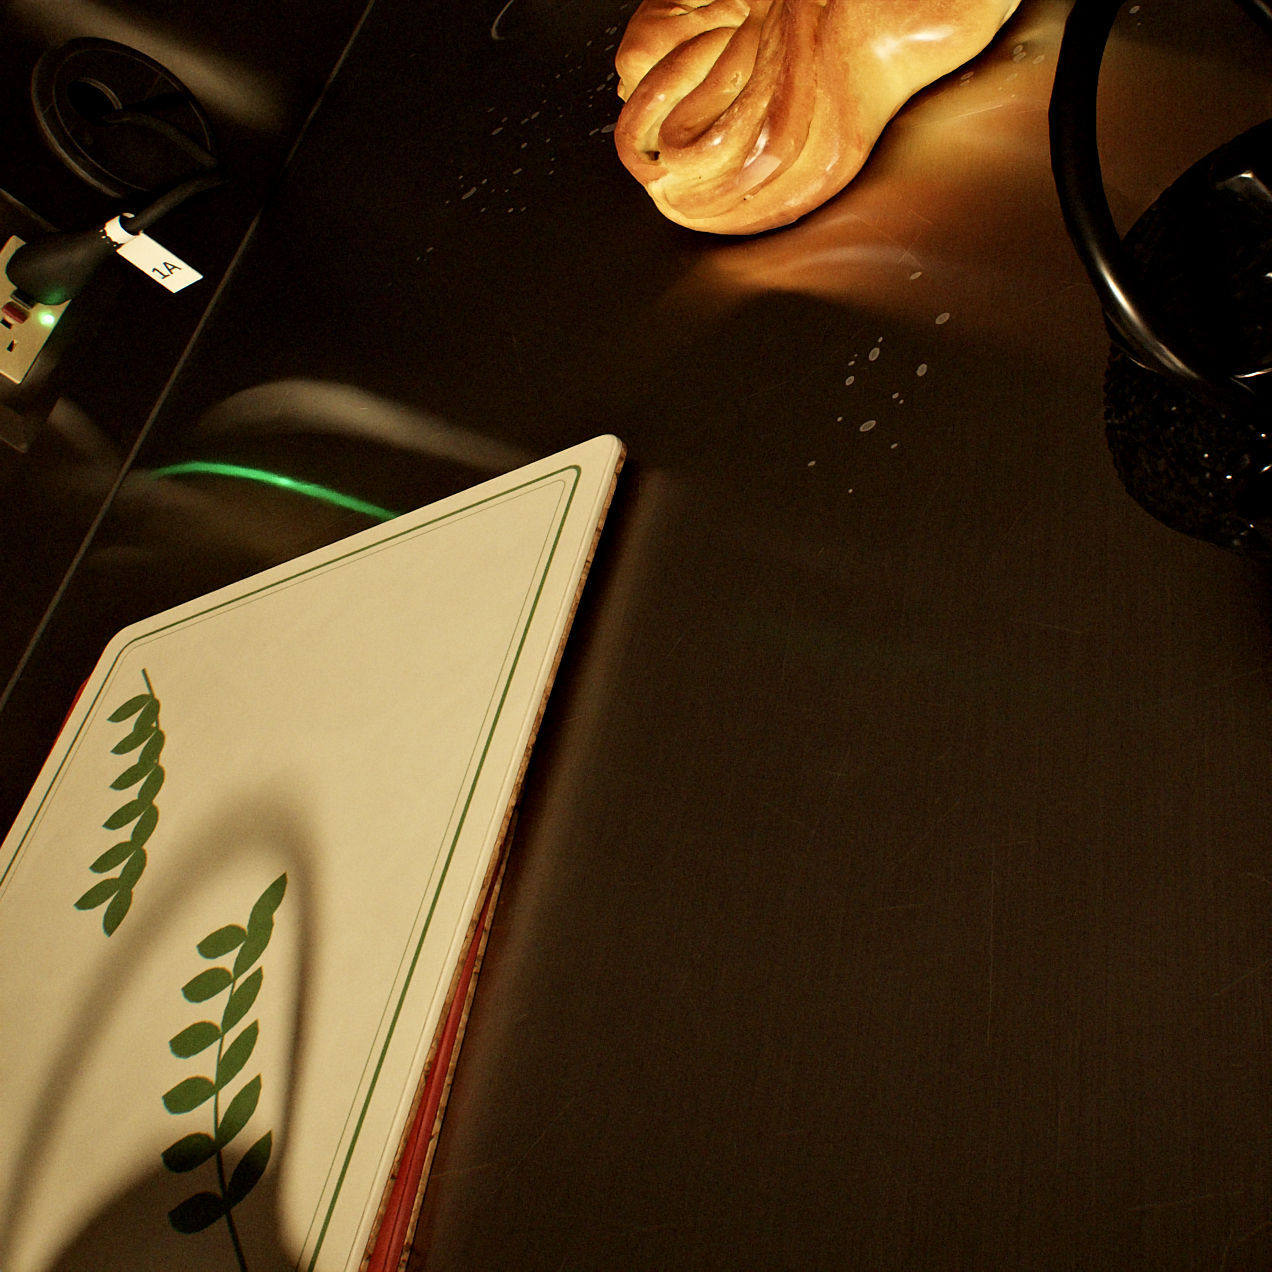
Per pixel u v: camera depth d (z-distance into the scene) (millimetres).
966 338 576
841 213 669
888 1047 414
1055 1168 371
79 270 861
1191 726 427
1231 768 413
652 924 481
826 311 631
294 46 1090
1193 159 573
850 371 599
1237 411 379
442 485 698
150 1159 512
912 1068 407
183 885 594
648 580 584
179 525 803
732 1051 438
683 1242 409
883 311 612
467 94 960
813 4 688
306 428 797
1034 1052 392
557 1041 472
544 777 546
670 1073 444
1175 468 415
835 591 530
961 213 626
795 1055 427
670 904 482
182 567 774
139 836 629
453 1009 493
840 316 624
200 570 763
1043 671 464
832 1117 409
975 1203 376
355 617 647
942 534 521
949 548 515
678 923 476
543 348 727
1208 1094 364
